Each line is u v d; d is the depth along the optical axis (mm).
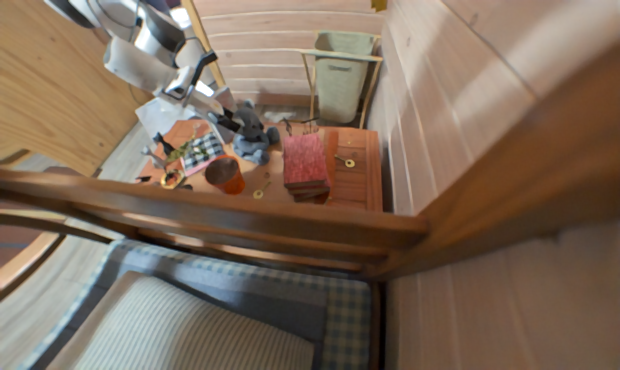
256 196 647
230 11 1056
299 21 1085
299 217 253
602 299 121
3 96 937
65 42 1087
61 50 1076
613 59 78
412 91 556
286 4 1006
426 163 442
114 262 531
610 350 119
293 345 388
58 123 1103
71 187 291
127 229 654
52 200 431
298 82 1471
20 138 985
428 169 430
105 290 489
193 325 378
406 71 616
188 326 375
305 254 468
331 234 292
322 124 1546
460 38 310
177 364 333
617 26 131
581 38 145
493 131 237
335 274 983
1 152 1367
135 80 379
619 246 117
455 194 194
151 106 1077
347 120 1286
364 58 867
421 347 348
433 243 227
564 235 142
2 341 828
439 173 380
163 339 353
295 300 487
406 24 619
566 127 89
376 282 602
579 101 85
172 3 3960
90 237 564
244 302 486
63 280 952
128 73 362
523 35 189
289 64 1348
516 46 197
